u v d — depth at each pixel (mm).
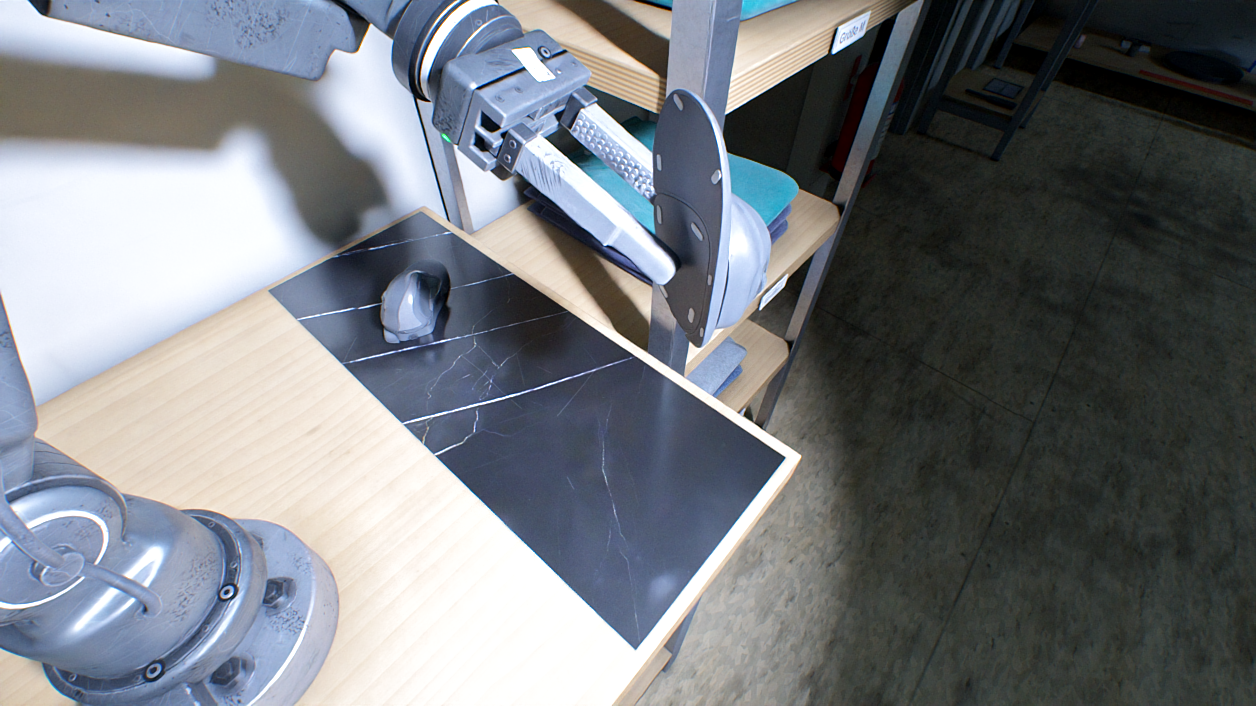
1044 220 2276
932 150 2639
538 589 425
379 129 663
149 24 224
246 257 620
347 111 623
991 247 2145
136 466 485
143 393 538
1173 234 2235
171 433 509
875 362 1739
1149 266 2091
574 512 464
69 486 235
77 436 504
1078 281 2022
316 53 293
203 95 512
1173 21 3139
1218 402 1659
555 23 483
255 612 334
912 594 1271
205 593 307
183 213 549
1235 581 1297
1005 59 3434
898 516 1398
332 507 465
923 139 2709
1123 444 1553
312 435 511
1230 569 1317
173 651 301
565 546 445
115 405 528
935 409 1623
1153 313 1917
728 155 850
